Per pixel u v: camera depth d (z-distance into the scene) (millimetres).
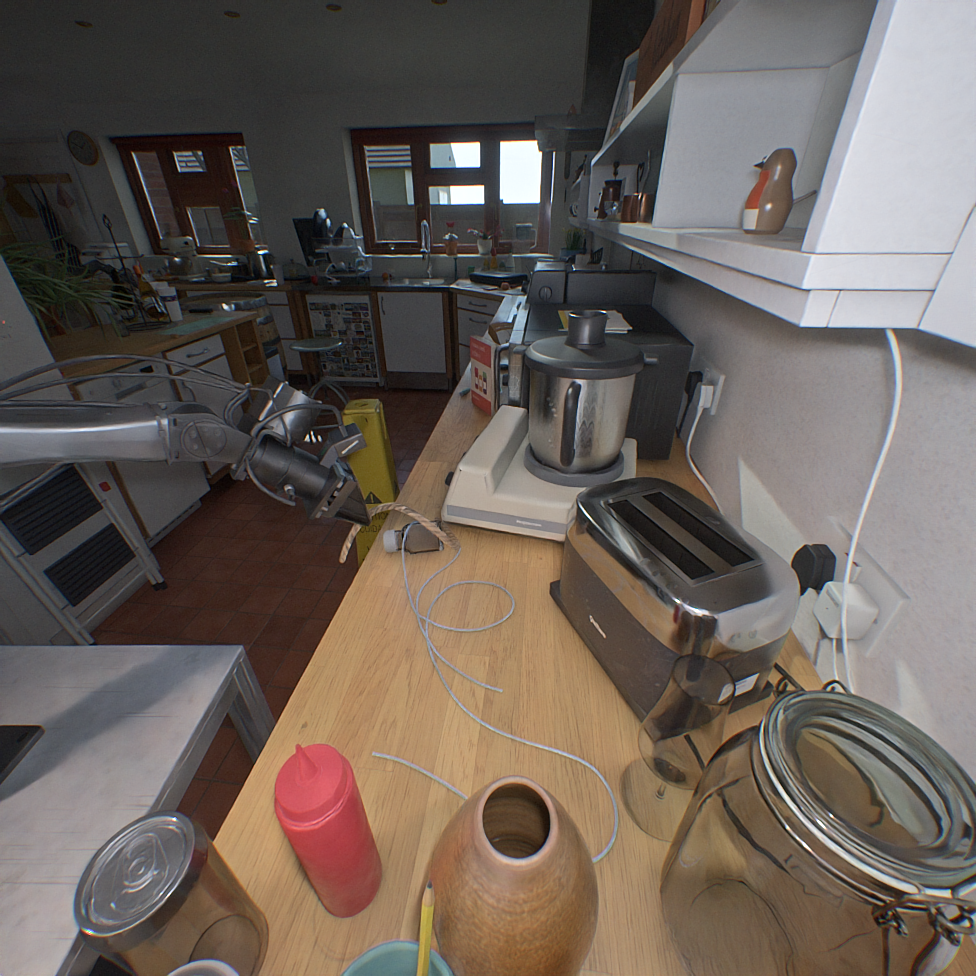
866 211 262
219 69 3432
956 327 232
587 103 1964
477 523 812
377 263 4237
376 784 466
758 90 627
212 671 665
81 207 4342
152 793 525
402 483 2771
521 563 757
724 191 689
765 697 533
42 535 1534
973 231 225
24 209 4415
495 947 252
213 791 1296
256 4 2497
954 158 246
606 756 487
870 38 237
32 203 4381
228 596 1961
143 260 4484
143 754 564
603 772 474
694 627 420
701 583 443
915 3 219
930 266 272
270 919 377
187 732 587
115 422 461
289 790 302
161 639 1765
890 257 272
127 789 529
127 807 513
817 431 606
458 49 3150
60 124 3967
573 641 619
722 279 446
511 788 320
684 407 1166
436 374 4071
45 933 423
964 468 395
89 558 1680
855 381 538
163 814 291
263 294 3548
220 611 1887
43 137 4035
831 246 273
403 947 295
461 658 597
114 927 245
